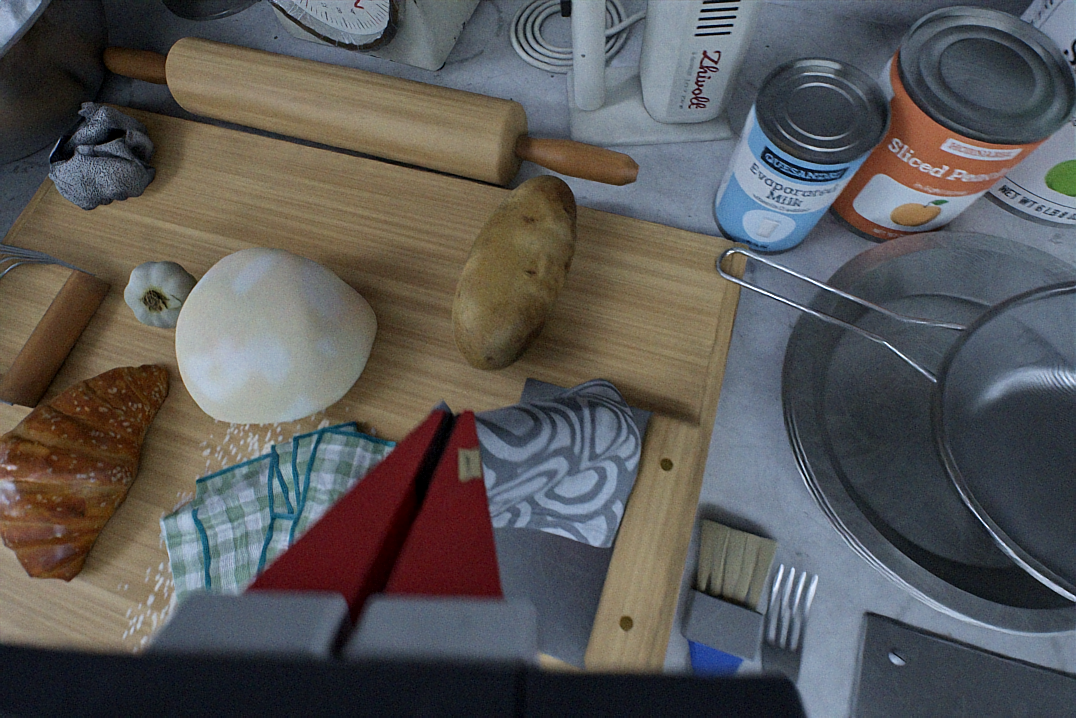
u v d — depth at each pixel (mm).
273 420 330
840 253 398
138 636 316
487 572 89
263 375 306
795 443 316
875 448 335
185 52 426
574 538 312
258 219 415
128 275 404
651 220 418
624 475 305
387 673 58
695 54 359
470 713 54
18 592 329
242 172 432
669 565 295
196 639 72
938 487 324
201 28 525
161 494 345
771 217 358
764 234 377
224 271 324
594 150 390
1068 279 333
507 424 179
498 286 315
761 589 315
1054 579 232
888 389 347
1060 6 313
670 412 343
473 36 498
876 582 321
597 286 377
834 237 403
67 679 58
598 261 384
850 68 318
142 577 328
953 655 302
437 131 391
